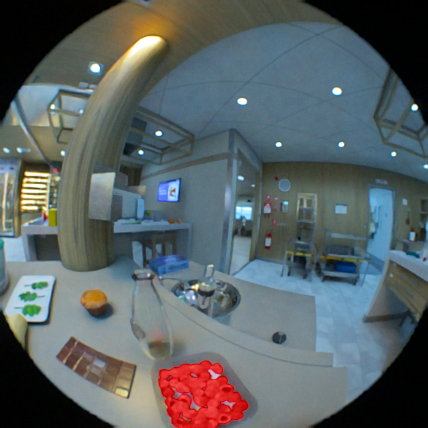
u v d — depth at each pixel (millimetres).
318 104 862
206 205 2203
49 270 203
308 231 2547
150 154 3059
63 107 510
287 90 859
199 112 1521
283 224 2772
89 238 356
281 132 1734
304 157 2375
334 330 638
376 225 1827
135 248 3210
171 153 2884
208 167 2196
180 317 264
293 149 2179
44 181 1761
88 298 170
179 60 573
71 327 94
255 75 776
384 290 398
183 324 241
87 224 349
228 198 1954
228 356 156
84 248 336
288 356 130
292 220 2790
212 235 2120
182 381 84
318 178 2384
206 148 2235
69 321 104
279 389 60
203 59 631
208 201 2180
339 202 2083
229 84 966
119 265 473
